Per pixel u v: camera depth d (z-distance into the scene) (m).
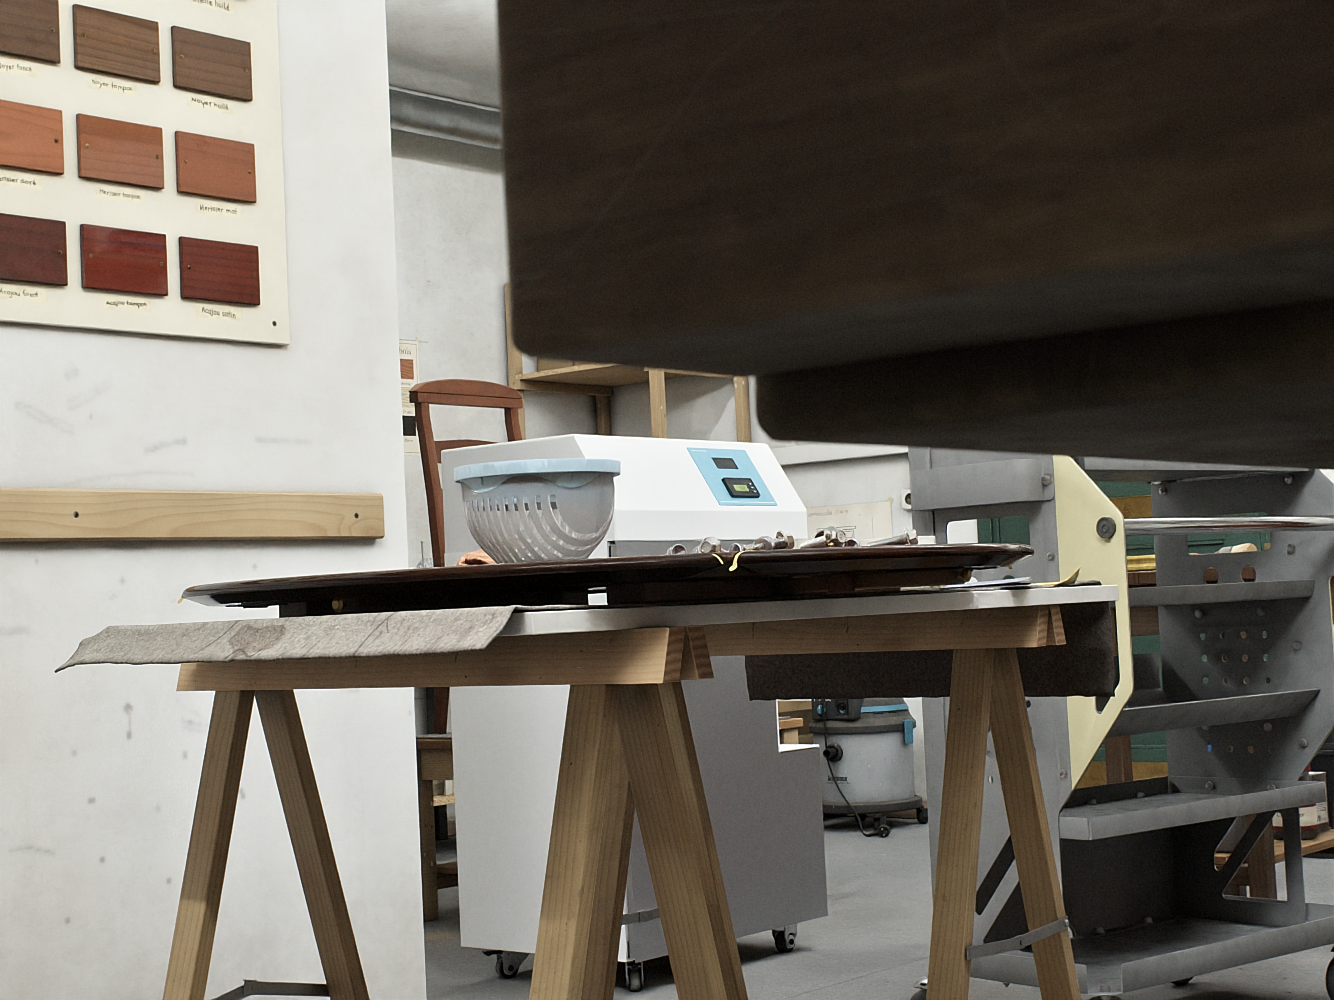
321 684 2.132
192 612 2.978
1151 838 3.946
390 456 3.290
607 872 2.735
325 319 3.207
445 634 1.791
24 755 2.754
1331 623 3.717
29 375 2.801
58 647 2.805
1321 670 3.731
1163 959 3.335
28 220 2.795
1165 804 3.774
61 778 2.795
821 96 0.283
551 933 1.843
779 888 4.436
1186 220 0.249
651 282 0.302
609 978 2.696
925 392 0.343
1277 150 0.242
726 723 4.338
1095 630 2.621
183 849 2.937
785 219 0.287
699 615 1.943
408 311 7.315
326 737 3.150
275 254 3.127
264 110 3.130
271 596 2.006
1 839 2.720
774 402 0.363
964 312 0.293
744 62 0.292
